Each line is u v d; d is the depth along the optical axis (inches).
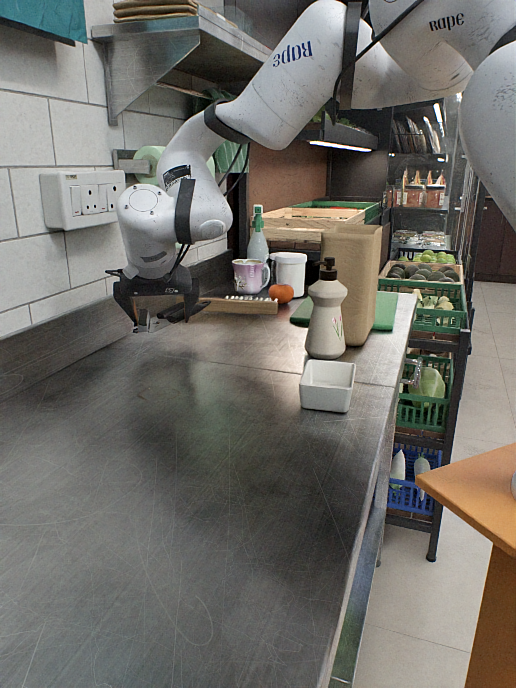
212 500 20.89
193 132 27.54
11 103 28.46
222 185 56.35
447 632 55.45
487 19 17.35
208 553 18.06
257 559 17.80
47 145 31.35
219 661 14.16
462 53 18.76
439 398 59.35
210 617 15.52
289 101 23.50
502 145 14.69
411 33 19.09
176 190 27.69
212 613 15.66
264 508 20.42
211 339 39.84
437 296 69.93
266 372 33.64
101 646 14.58
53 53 30.92
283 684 13.54
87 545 18.41
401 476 69.20
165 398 29.87
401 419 63.35
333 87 23.49
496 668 21.75
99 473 22.66
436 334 56.94
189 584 16.73
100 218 34.27
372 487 22.72
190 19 31.28
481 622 22.13
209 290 54.48
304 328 42.59
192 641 14.74
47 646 14.57
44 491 21.41
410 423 61.45
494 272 214.97
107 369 34.00
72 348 34.59
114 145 37.56
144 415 27.86
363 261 36.06
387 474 59.59
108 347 38.09
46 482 22.01
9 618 15.46
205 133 27.73
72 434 25.88
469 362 130.66
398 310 47.93
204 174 28.02
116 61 35.20
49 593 16.36
